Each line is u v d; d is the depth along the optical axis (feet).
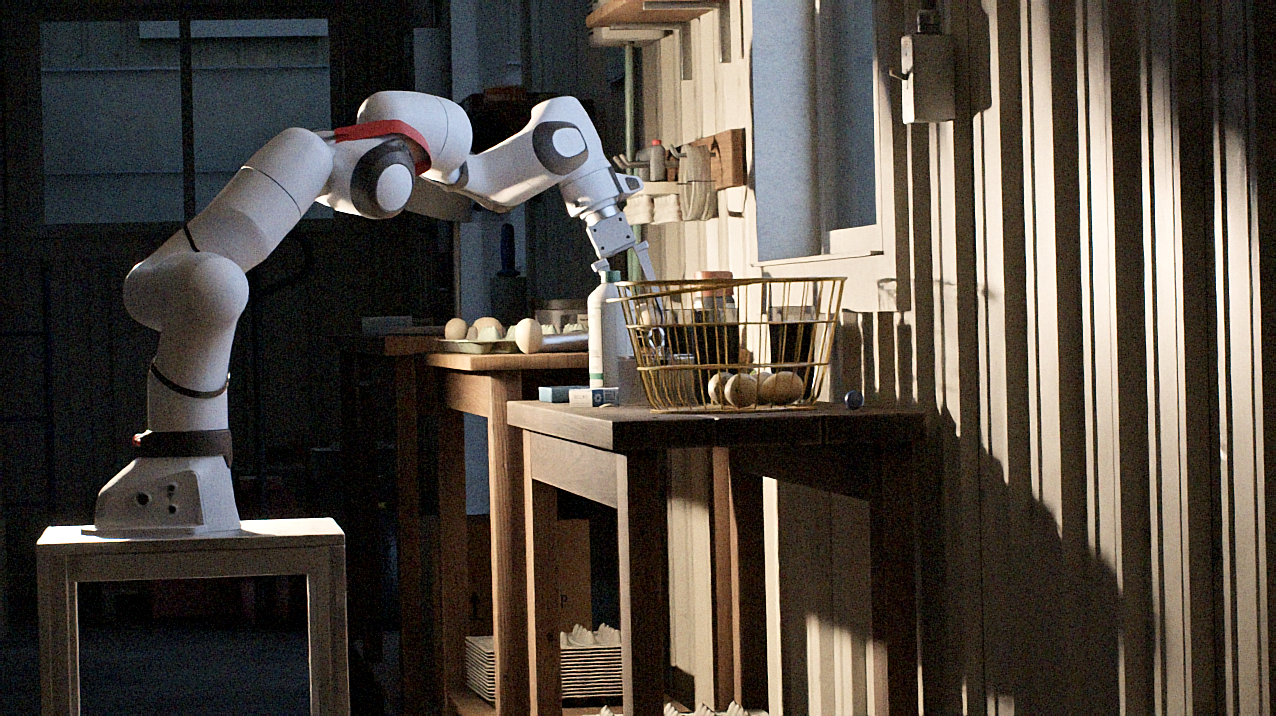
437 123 17.035
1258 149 10.161
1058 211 12.383
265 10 40.897
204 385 16.196
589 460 15.477
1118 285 11.646
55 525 39.454
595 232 17.975
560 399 17.406
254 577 36.251
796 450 16.316
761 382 15.248
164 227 40.751
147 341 40.494
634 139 22.753
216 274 15.991
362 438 25.665
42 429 40.332
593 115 24.791
